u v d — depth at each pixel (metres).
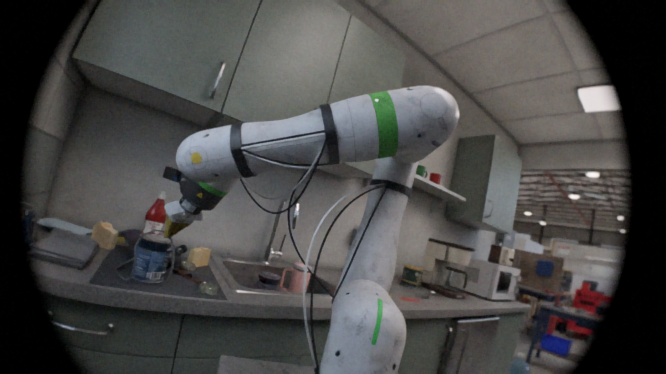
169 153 1.117
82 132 0.933
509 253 2.001
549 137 2.577
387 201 0.628
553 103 2.024
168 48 0.819
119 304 0.555
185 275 0.791
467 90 2.264
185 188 0.618
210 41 0.889
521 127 2.578
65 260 0.562
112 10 0.712
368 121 0.451
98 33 0.700
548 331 4.452
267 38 0.999
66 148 0.903
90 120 0.946
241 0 0.935
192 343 0.681
